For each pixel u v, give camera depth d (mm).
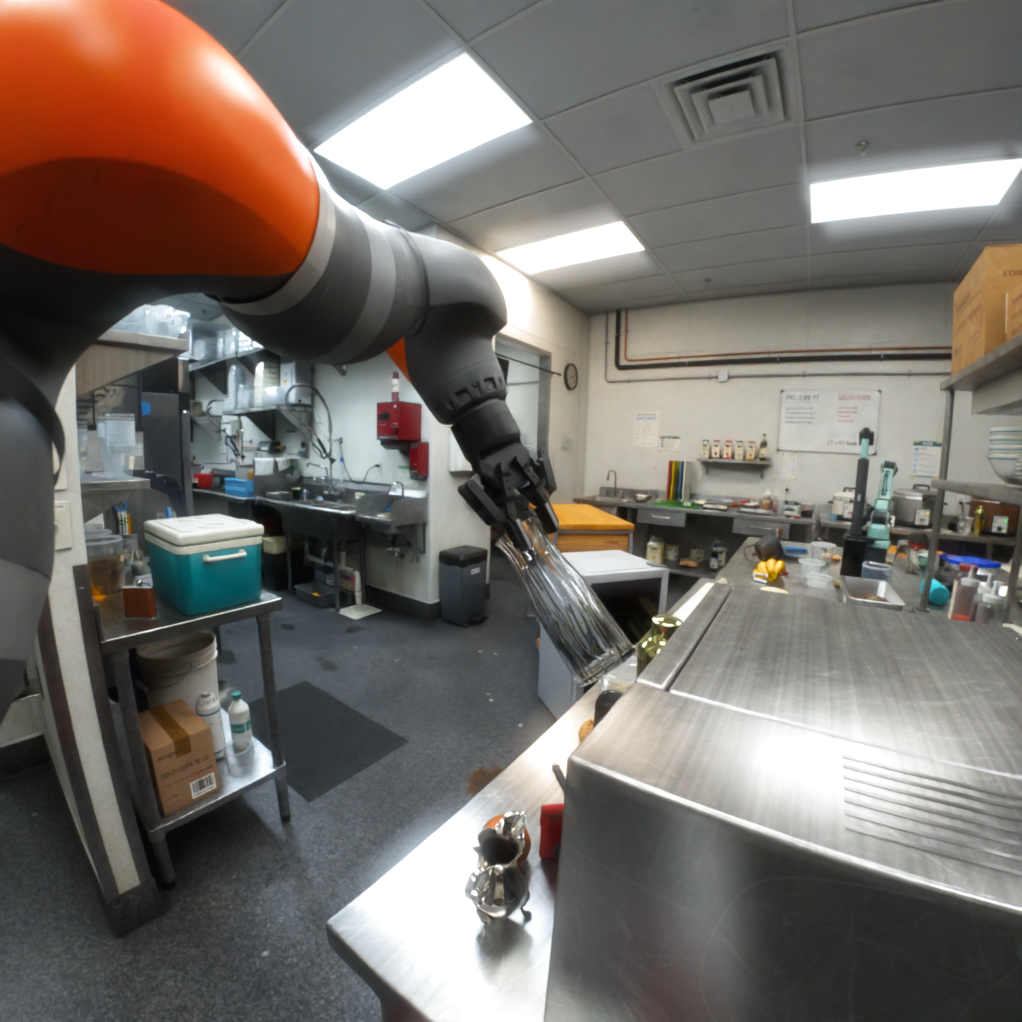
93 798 992
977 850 179
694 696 353
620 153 2385
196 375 5899
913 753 263
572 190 2813
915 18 1244
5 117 111
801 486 4409
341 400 4151
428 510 3613
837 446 4172
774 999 208
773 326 4402
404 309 380
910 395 3764
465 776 1895
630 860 257
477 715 2378
